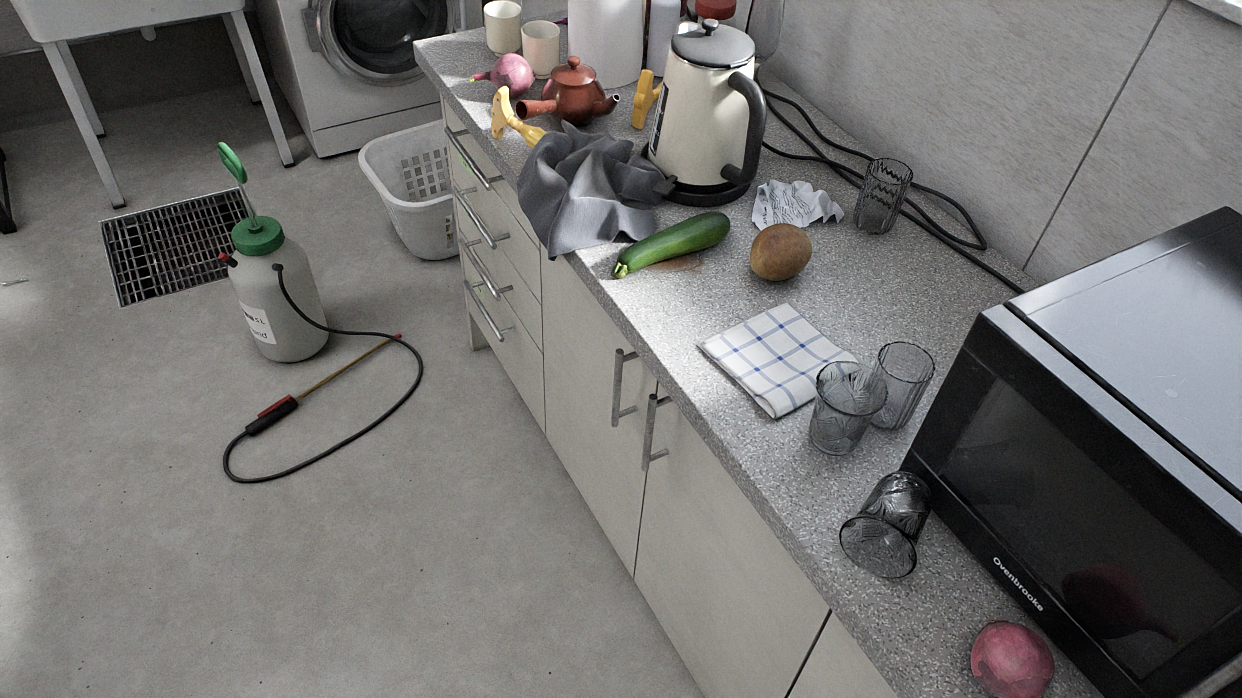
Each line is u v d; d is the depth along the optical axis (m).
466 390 2.194
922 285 1.221
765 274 1.178
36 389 2.132
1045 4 1.127
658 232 1.208
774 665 1.207
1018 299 0.795
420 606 1.790
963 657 0.847
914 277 1.232
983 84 1.252
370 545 1.881
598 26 1.454
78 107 2.373
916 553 0.924
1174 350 0.759
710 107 1.217
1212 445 0.688
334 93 2.686
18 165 2.736
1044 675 0.778
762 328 1.135
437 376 2.221
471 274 2.011
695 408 1.050
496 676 1.698
